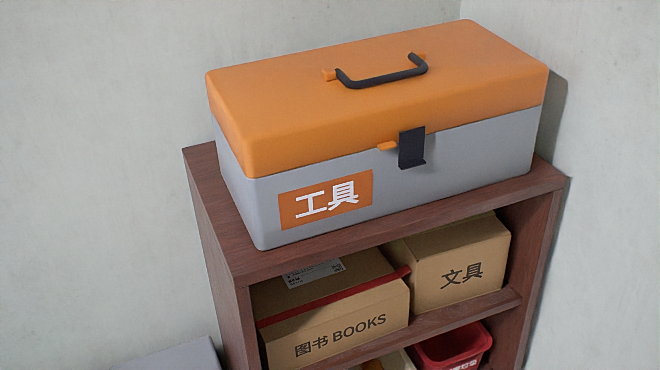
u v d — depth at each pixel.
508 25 0.962
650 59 0.727
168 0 0.876
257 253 0.781
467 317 1.020
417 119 0.758
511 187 0.874
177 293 1.181
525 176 0.894
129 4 0.859
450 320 1.015
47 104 0.891
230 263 0.768
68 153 0.943
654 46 0.717
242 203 0.791
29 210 0.970
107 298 1.123
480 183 0.866
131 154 0.985
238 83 0.793
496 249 1.000
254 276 0.761
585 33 0.814
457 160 0.824
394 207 0.826
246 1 0.921
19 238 0.989
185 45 0.922
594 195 0.876
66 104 0.901
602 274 0.903
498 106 0.799
